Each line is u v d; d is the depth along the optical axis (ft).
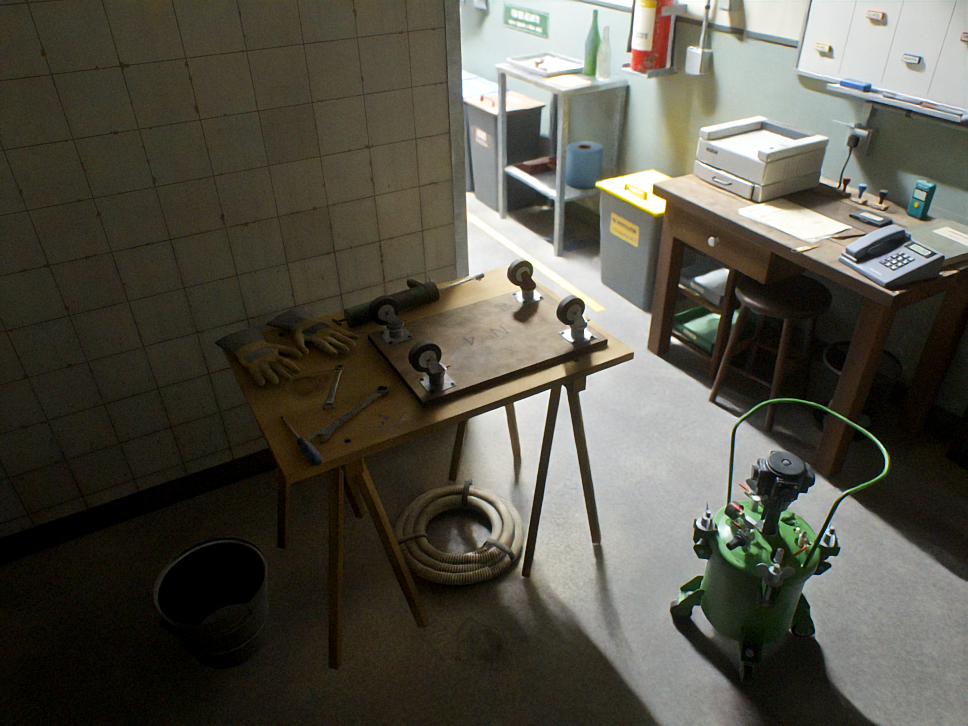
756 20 9.399
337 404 5.478
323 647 6.535
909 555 7.275
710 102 10.481
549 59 13.038
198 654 6.230
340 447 5.069
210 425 7.798
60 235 6.169
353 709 6.045
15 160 5.745
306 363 5.941
